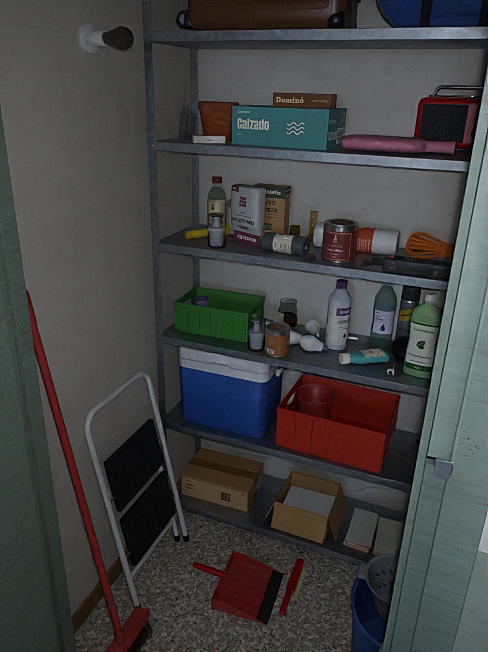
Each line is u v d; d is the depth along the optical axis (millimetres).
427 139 1716
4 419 1125
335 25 1543
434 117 1687
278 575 2184
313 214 2052
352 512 2354
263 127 1733
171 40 1671
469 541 864
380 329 1991
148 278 2012
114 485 1887
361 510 2320
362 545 2146
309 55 1871
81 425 1778
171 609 2035
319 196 2031
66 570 1839
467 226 754
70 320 1635
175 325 2128
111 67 1612
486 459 804
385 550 2142
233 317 2022
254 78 1968
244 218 1906
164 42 1721
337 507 2279
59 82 1427
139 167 1835
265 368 2019
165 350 2233
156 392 2222
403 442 2145
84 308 1688
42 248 1473
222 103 1821
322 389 2246
